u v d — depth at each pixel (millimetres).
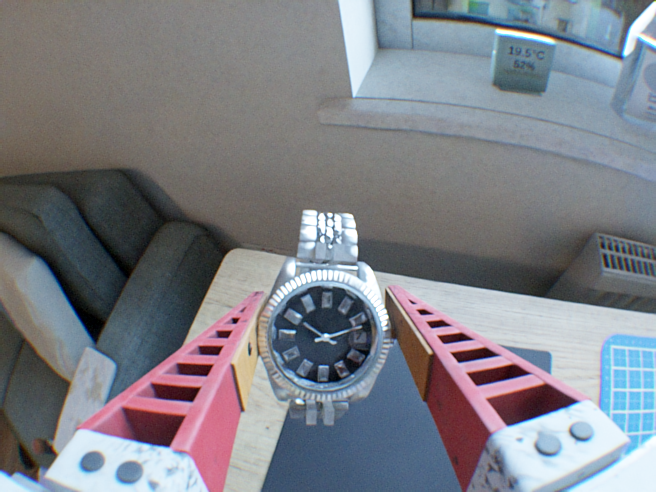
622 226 360
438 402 61
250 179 548
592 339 271
